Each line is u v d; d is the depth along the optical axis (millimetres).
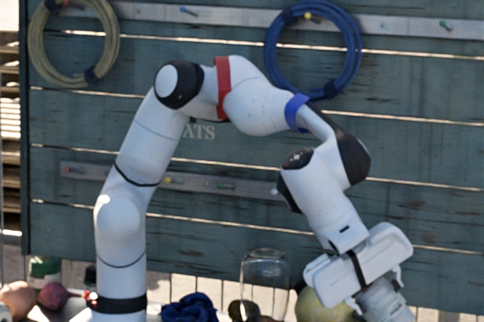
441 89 2836
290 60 2956
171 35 3055
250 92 2449
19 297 2964
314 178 2215
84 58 3155
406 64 2856
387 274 2963
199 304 3041
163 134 2647
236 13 2974
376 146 2916
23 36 3198
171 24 3050
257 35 2974
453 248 2893
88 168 3198
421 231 2914
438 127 2854
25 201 3285
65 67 3180
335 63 2917
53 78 3110
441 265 2910
